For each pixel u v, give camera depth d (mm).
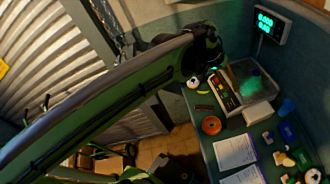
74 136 140
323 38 235
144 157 1393
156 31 611
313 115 376
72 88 755
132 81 188
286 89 550
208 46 277
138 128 1328
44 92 724
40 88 680
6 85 563
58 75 645
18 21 340
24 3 295
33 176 115
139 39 631
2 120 798
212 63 334
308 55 339
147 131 1413
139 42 645
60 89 726
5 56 433
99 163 1256
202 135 637
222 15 568
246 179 441
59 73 639
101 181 580
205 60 242
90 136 166
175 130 1477
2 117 812
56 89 722
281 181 368
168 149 1369
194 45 199
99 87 104
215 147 577
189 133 1403
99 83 103
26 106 782
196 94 794
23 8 310
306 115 424
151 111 1054
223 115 660
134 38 614
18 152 66
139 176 675
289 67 483
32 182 115
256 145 510
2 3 236
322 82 298
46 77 629
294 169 367
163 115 1272
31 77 604
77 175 448
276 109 561
